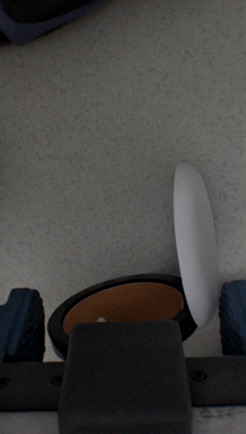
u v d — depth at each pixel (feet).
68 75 0.791
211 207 0.799
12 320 0.615
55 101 0.811
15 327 0.608
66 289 0.929
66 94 0.802
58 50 0.782
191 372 0.493
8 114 0.842
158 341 0.432
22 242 0.921
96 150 0.820
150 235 0.845
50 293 0.942
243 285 0.658
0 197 0.901
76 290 0.924
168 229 0.832
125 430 0.367
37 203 0.884
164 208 0.821
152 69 0.752
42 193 0.875
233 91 0.730
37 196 0.880
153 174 0.807
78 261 0.901
